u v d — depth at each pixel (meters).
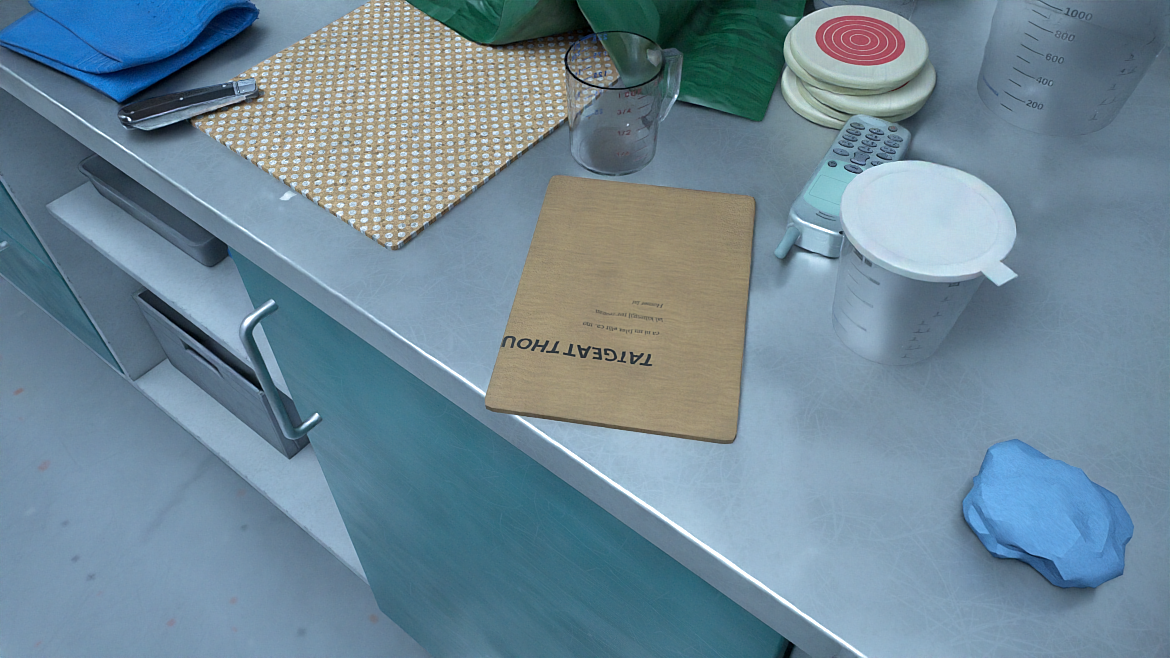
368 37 0.794
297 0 0.838
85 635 1.398
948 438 0.538
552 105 0.734
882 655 0.457
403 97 0.741
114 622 1.410
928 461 0.528
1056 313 0.598
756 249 0.636
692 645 0.640
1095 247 0.635
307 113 0.728
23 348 1.748
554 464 0.552
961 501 0.511
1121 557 0.466
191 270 1.197
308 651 1.378
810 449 0.533
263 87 0.749
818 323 0.593
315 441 0.954
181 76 0.765
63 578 1.456
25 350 1.745
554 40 0.791
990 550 0.483
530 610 0.834
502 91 0.745
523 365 0.567
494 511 0.734
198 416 1.501
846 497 0.513
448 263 0.629
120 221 1.256
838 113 0.706
